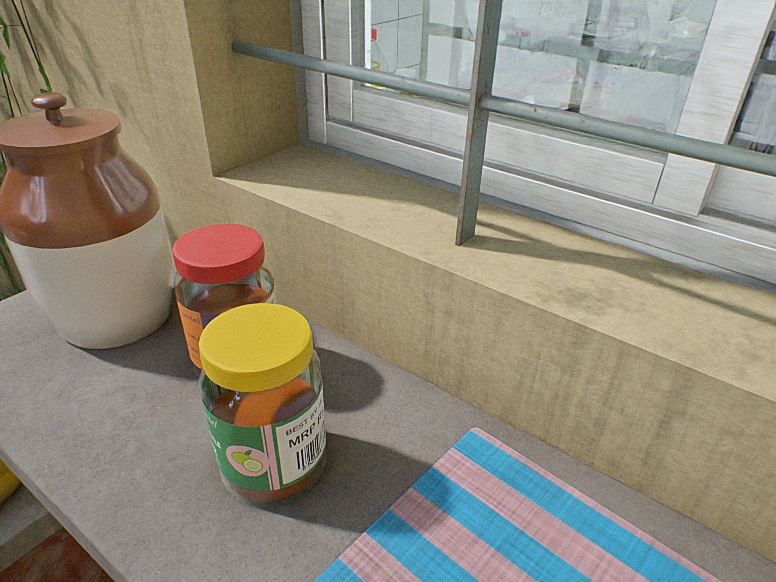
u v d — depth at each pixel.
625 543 0.385
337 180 0.576
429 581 0.361
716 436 0.365
